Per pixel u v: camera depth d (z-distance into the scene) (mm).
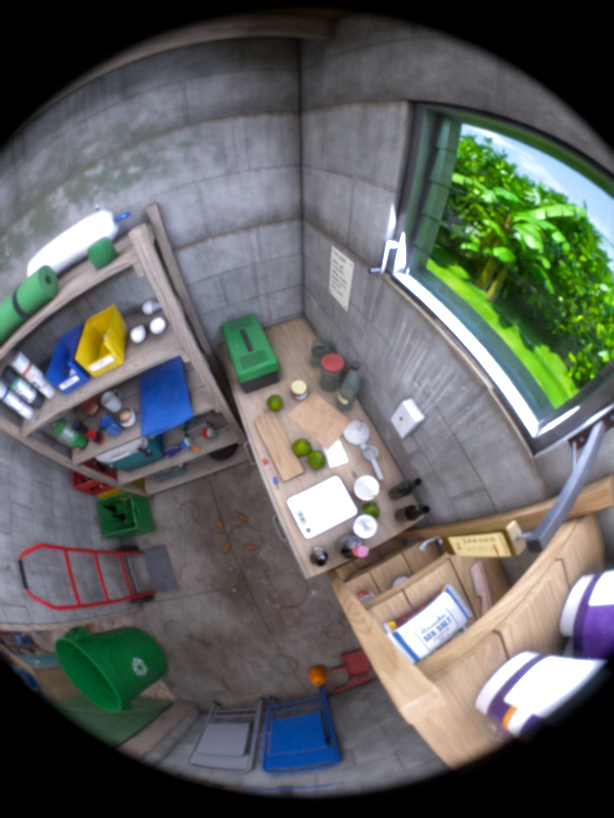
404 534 977
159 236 654
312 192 699
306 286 1169
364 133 340
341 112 330
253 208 756
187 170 516
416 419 670
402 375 717
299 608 1307
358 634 270
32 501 729
